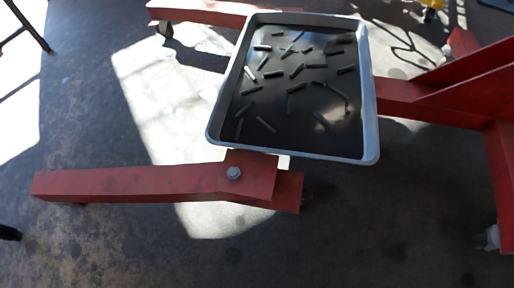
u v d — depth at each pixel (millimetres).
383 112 507
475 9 907
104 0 1309
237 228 552
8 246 572
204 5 722
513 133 390
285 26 608
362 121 442
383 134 627
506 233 333
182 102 760
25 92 953
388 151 601
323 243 514
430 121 488
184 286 498
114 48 982
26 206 638
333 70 512
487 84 349
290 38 580
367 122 430
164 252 540
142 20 1069
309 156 387
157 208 596
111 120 764
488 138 433
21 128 826
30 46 1212
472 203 499
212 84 783
